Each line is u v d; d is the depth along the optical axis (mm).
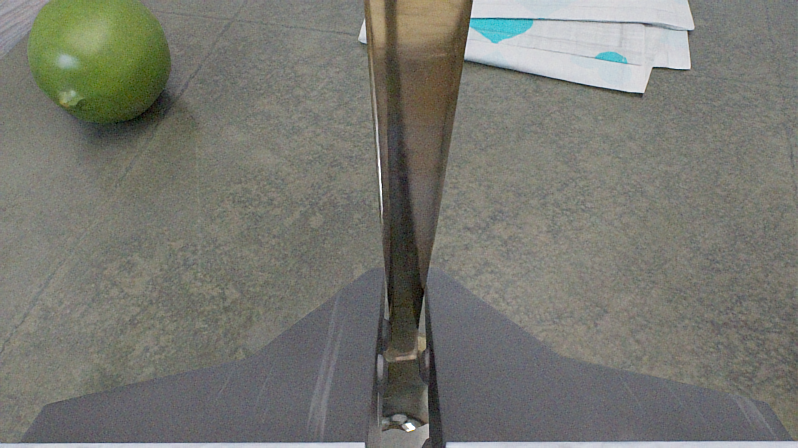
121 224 286
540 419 70
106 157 313
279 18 381
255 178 301
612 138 309
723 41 353
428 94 77
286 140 316
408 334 118
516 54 340
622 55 340
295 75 347
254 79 346
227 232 281
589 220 278
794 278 257
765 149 301
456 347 87
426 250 100
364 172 301
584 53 341
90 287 265
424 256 101
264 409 71
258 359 84
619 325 246
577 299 254
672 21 356
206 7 391
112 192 298
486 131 315
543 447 63
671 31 357
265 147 313
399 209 92
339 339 90
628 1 365
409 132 82
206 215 287
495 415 70
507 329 93
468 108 326
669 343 241
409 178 87
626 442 64
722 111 318
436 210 93
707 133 309
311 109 330
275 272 267
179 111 332
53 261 274
